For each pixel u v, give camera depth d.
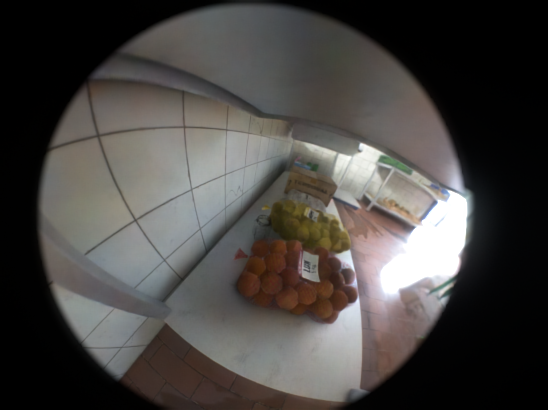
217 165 0.326
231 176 0.424
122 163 0.112
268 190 0.921
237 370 0.147
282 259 0.310
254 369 0.152
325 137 0.796
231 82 0.103
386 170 1.274
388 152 0.178
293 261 0.314
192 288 0.295
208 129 0.234
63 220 0.053
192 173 0.253
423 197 1.019
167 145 0.168
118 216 0.129
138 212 0.162
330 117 0.161
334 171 1.770
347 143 0.733
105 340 0.089
